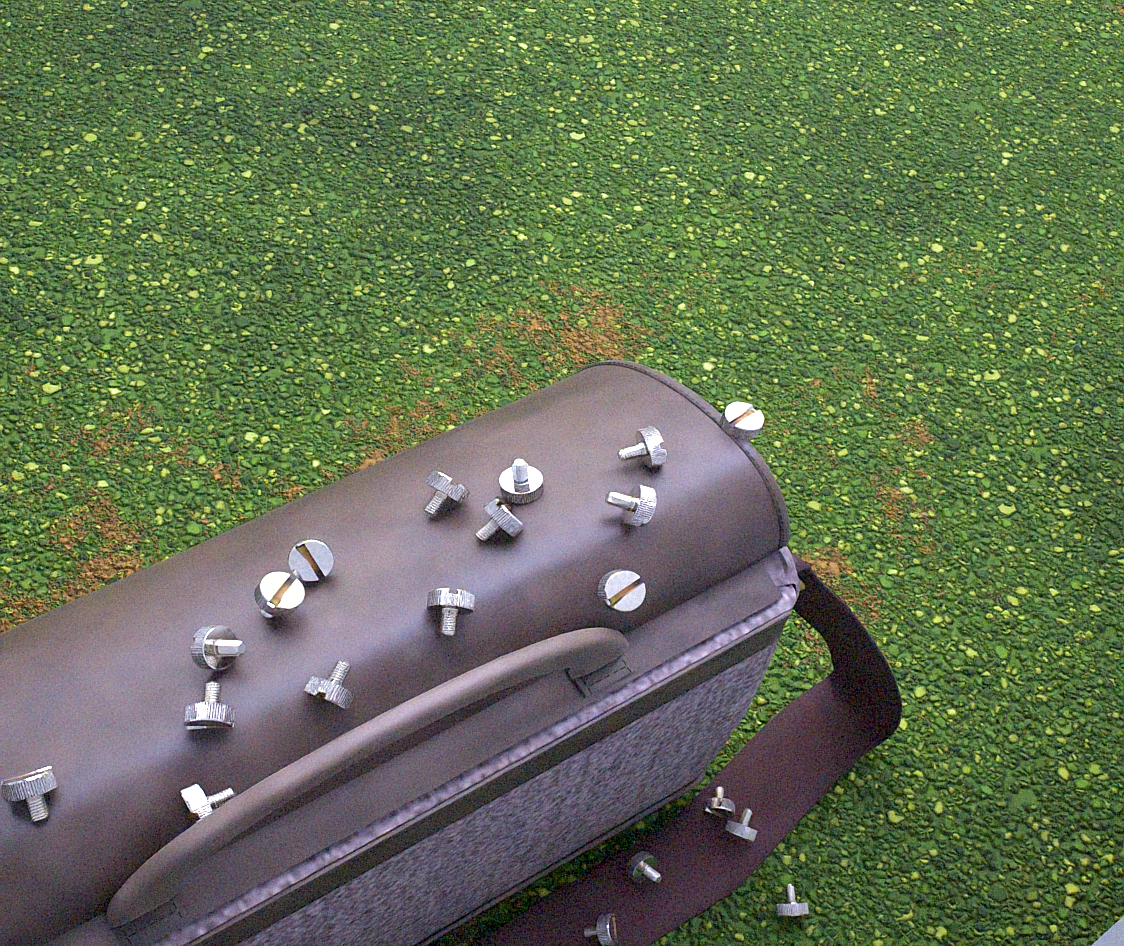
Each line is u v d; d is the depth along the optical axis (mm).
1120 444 941
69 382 897
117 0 1088
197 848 464
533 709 549
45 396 890
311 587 530
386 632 519
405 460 598
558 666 519
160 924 493
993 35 1153
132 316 929
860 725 805
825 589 642
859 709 805
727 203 1028
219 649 497
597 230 1003
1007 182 1064
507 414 614
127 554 836
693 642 572
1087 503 914
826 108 1090
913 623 856
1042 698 836
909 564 878
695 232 1010
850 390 946
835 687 816
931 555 882
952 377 960
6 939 470
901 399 946
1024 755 816
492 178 1022
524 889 750
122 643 518
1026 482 918
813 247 1012
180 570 555
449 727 539
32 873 469
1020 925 762
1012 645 853
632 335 956
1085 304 1005
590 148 1046
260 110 1038
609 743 593
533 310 960
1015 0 1179
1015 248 1028
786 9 1149
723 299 979
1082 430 945
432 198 1006
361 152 1024
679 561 560
